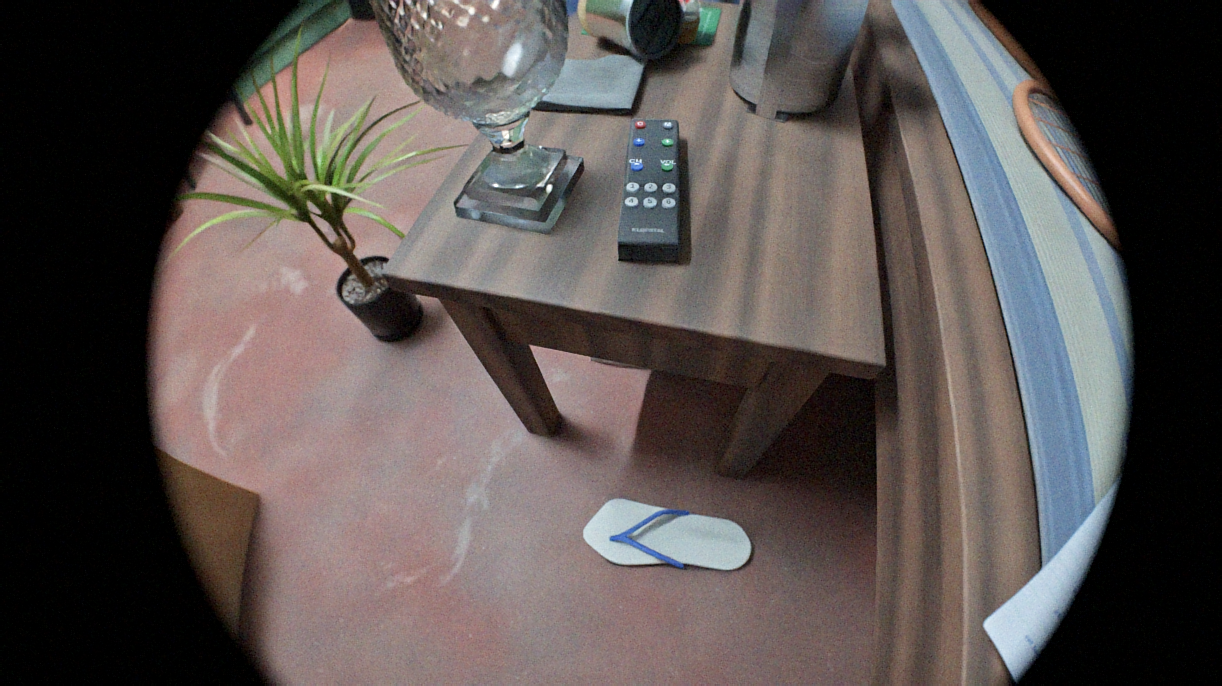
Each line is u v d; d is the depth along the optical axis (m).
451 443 0.703
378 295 0.701
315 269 0.900
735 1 1.086
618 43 0.480
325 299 0.857
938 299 0.296
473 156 0.411
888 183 0.436
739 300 0.321
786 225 0.359
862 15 0.361
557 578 0.603
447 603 0.584
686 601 0.587
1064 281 0.221
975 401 0.256
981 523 0.220
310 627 0.558
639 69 0.471
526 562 0.613
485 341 0.447
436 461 0.688
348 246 0.650
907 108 0.424
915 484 0.289
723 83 0.476
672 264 0.339
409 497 0.659
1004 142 0.292
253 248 0.943
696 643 0.560
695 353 0.393
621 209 0.340
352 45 1.510
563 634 0.567
